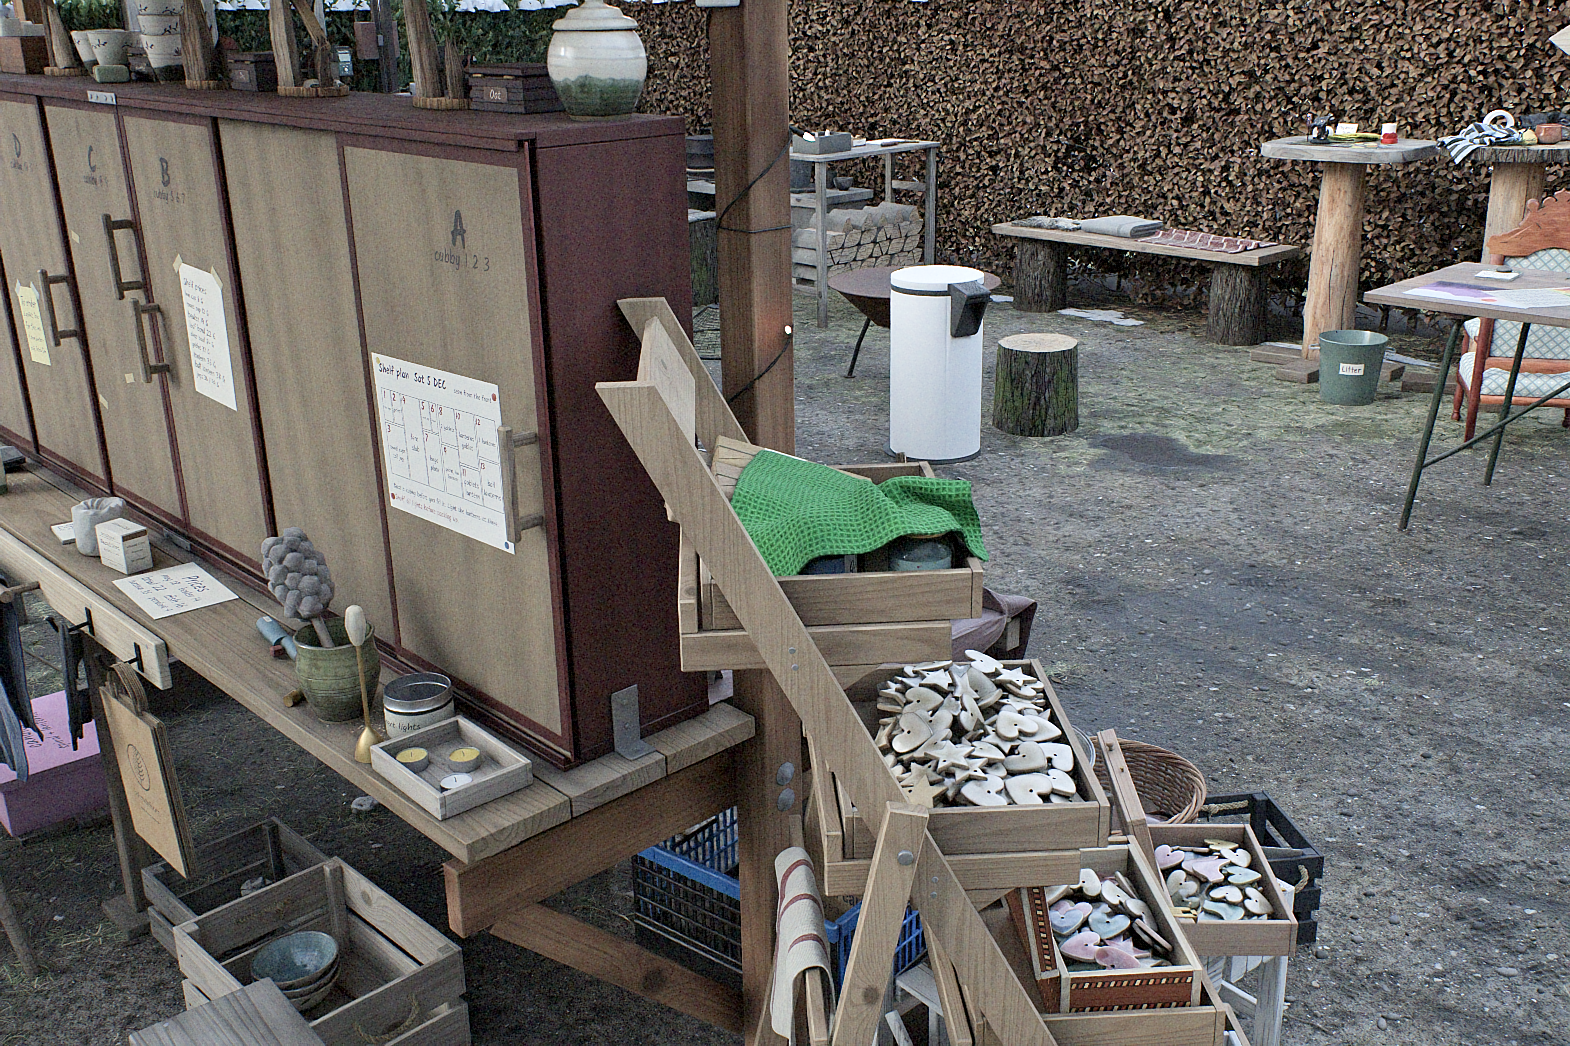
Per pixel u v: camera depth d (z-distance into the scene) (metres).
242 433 2.379
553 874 1.894
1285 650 4.095
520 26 10.735
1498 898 2.997
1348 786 3.411
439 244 1.795
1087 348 7.444
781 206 1.808
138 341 2.490
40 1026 2.723
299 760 3.627
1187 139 7.819
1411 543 4.834
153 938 2.963
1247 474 5.529
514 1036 2.659
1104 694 3.866
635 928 2.885
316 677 1.955
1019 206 8.971
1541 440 5.837
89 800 3.383
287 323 2.182
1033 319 8.099
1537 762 3.500
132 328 2.613
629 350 1.777
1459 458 5.653
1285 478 5.476
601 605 1.837
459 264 1.773
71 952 2.928
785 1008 1.833
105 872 3.189
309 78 2.248
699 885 2.905
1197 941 2.195
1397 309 7.498
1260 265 7.322
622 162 1.709
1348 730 3.660
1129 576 4.618
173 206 2.357
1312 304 6.850
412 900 3.061
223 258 2.270
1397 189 7.293
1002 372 6.071
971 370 5.652
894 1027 2.377
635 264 1.754
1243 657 4.058
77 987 2.825
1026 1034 1.628
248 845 3.062
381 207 1.874
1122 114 8.113
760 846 2.074
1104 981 1.661
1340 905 2.981
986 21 8.568
